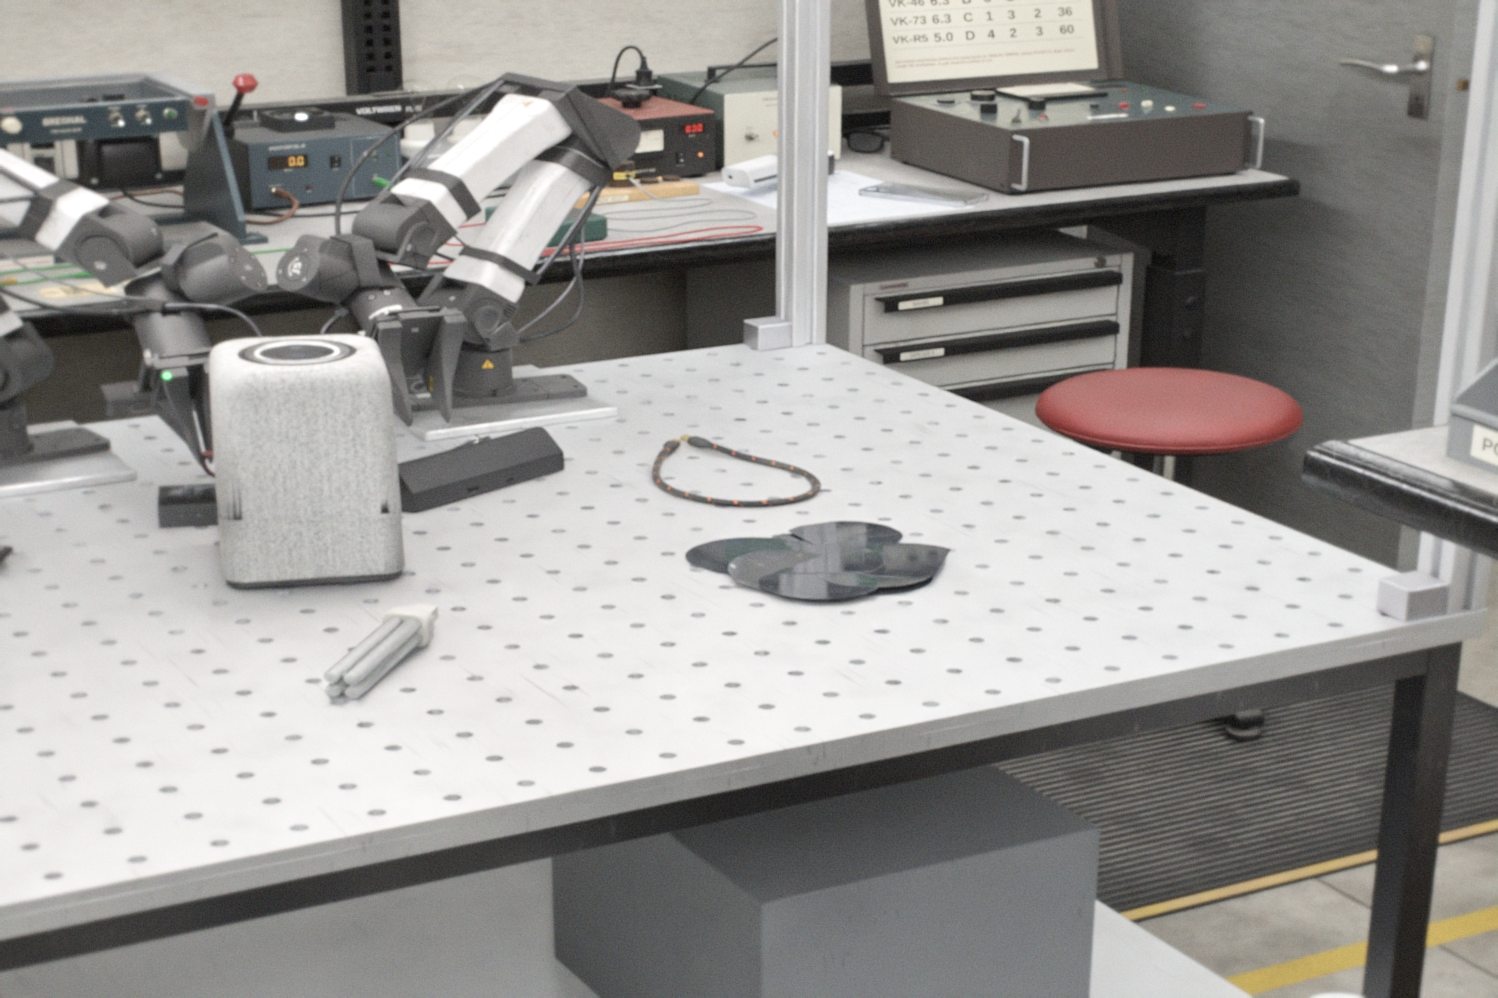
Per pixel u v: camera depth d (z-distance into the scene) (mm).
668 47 4390
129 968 2624
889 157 4250
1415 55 3964
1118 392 3690
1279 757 3614
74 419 4140
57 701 2000
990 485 2532
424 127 3953
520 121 2685
